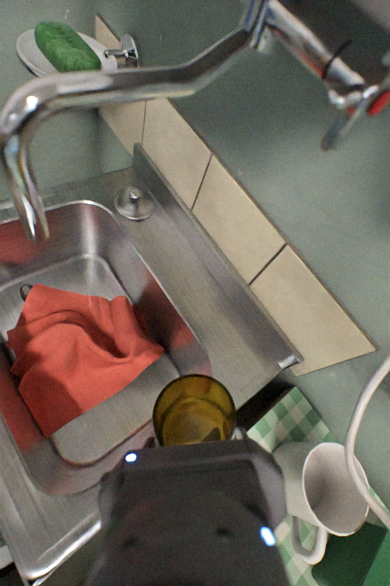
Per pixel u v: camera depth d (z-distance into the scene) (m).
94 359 0.464
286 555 0.338
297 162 0.279
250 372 0.411
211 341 0.415
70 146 0.593
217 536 0.101
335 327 0.324
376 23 0.097
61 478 0.344
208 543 0.097
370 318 0.292
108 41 0.423
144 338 0.466
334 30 0.146
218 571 0.088
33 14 0.396
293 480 0.317
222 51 0.172
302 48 0.156
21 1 0.379
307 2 0.151
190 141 0.378
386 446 0.352
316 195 0.279
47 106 0.135
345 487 0.348
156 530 0.102
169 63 0.355
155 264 0.444
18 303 0.488
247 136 0.312
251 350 0.427
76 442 0.427
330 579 0.311
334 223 0.277
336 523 0.319
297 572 0.334
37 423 0.398
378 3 0.083
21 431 0.334
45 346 0.444
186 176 0.418
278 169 0.300
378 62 0.137
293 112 0.261
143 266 0.450
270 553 0.108
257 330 0.433
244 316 0.444
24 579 0.262
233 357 0.414
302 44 0.155
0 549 0.736
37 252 0.485
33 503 0.285
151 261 0.444
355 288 0.290
